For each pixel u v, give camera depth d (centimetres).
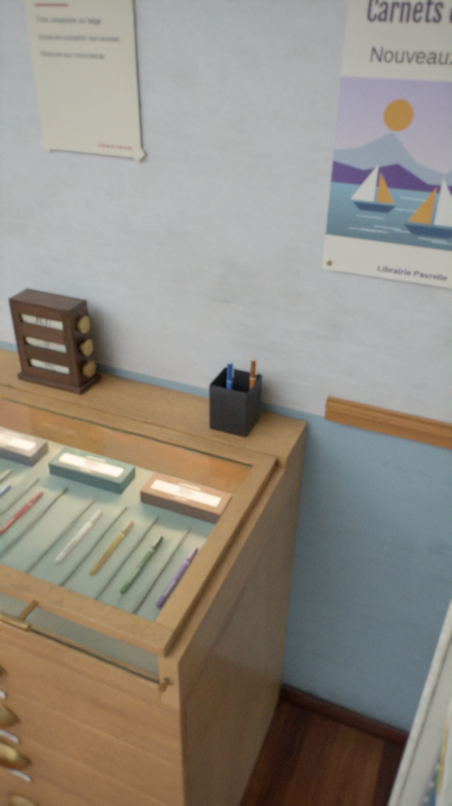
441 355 106.0
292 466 119.6
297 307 112.3
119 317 129.7
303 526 138.0
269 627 134.5
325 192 100.2
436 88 86.6
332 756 159.1
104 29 100.9
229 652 105.2
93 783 110.2
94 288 128.6
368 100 90.7
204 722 99.8
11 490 123.4
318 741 162.3
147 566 106.9
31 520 115.2
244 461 113.1
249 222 107.9
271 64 94.1
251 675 127.6
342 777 154.7
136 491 123.6
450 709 37.6
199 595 88.3
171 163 108.3
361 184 96.8
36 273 132.8
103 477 122.5
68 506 119.6
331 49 89.9
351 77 90.1
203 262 115.4
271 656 145.0
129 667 88.0
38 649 93.5
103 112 108.0
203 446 116.4
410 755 51.9
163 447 124.6
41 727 107.2
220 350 123.6
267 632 133.6
